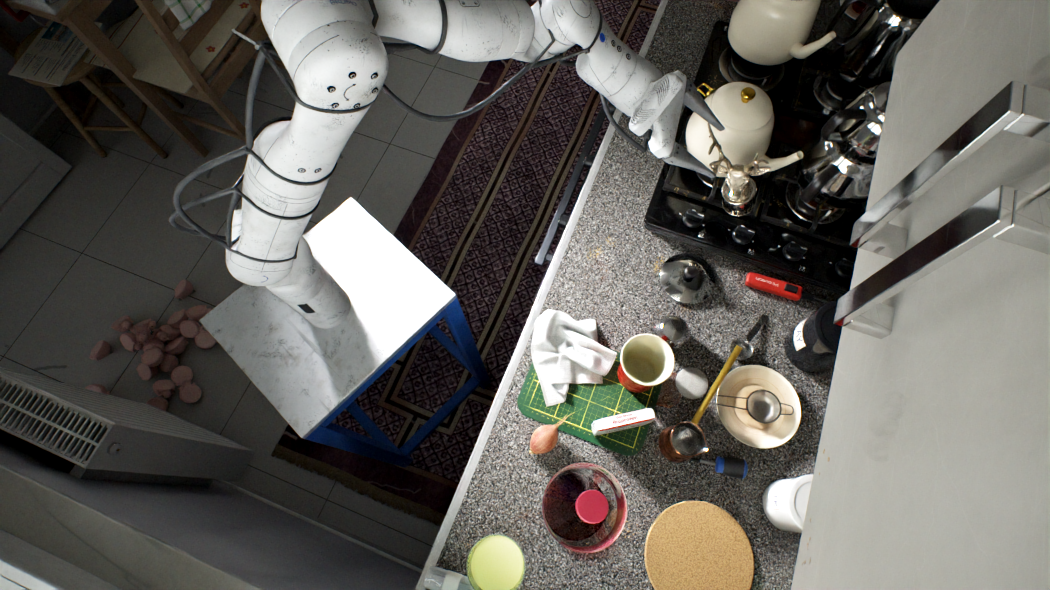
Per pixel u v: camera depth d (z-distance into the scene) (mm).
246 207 681
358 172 2232
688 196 1084
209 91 1840
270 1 477
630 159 1173
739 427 957
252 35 1944
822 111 1165
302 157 581
